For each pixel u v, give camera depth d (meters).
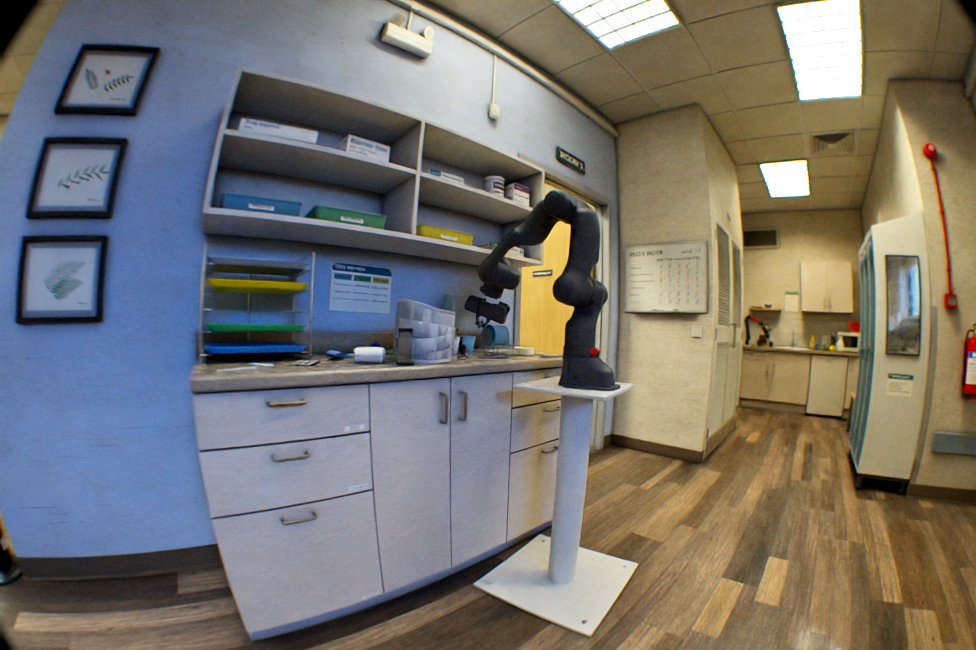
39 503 0.595
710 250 2.601
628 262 3.130
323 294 1.499
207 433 0.735
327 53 1.333
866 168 2.593
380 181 1.478
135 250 0.927
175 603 0.829
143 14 0.663
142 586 0.826
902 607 0.644
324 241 1.421
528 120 2.311
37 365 0.648
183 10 0.793
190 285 1.102
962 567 0.599
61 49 0.433
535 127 2.363
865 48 1.140
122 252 0.890
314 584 0.922
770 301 4.854
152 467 0.995
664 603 1.148
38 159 0.523
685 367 2.790
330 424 0.975
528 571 1.415
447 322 1.280
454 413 1.281
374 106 1.259
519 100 2.240
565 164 2.612
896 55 1.014
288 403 0.857
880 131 1.883
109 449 0.868
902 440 1.515
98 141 0.708
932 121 1.088
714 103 2.458
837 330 4.066
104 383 0.866
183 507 1.073
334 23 1.315
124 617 0.634
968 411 1.109
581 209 1.264
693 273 2.705
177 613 0.786
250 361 1.065
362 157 1.249
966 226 1.063
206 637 0.742
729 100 2.363
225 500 0.759
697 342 2.714
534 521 1.634
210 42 0.941
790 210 4.482
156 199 0.958
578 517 1.310
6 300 0.525
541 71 2.384
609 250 3.058
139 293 0.957
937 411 1.310
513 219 2.078
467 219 2.001
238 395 0.794
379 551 1.086
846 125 2.064
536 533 1.764
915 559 0.856
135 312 0.951
